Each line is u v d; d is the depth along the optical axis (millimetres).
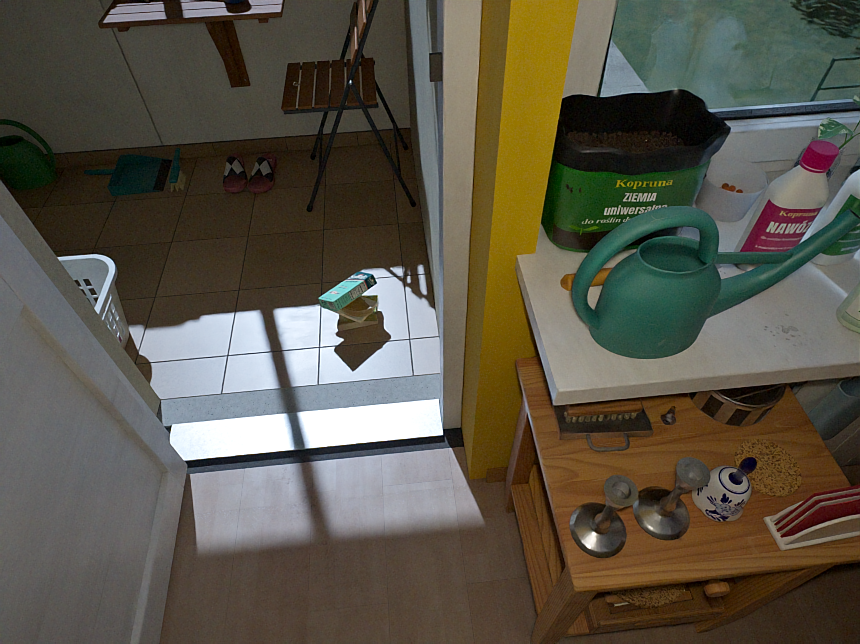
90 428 1111
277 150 2568
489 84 748
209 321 1903
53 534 959
